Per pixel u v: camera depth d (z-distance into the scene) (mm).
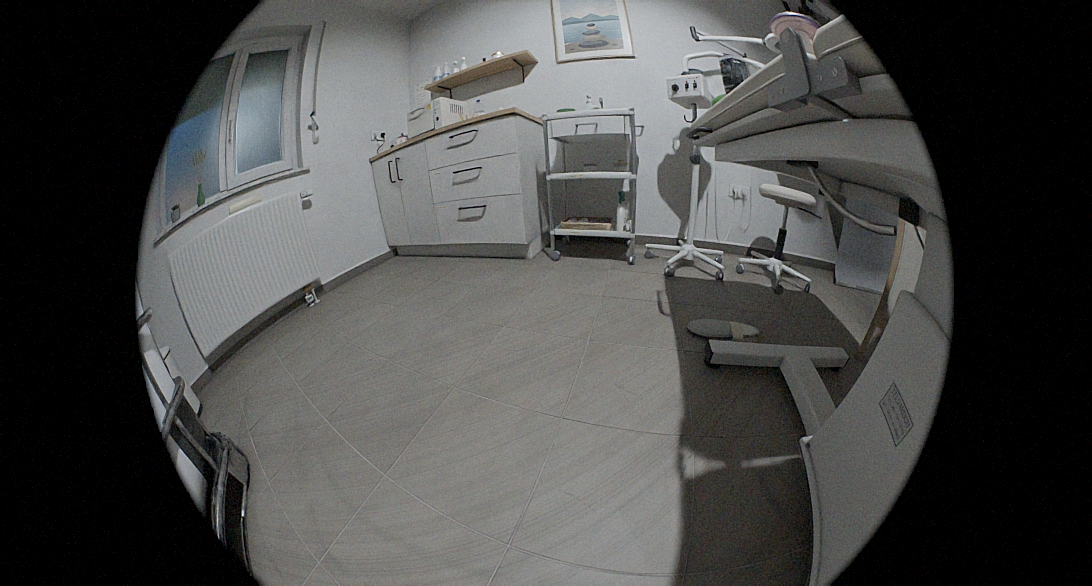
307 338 809
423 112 1272
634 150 1007
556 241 1801
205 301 376
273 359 647
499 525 293
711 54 616
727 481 295
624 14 844
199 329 323
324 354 714
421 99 1569
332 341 793
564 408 533
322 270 1256
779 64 107
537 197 1454
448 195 1386
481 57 1280
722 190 1257
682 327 760
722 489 284
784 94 120
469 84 1423
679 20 745
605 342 739
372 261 1667
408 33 1205
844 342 477
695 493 297
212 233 387
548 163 1179
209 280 401
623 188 1500
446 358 711
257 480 185
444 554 229
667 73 1014
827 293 806
